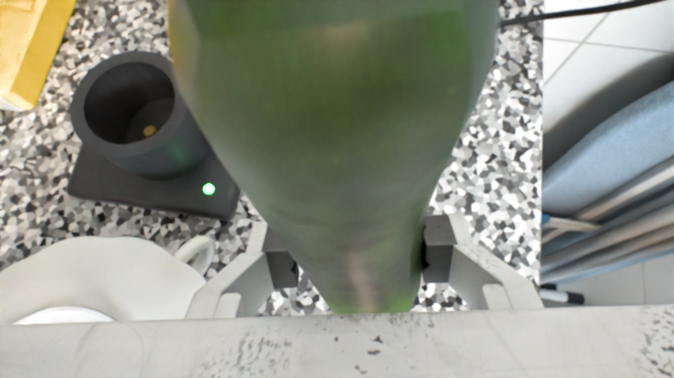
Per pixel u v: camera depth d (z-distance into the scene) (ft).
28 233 0.790
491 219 0.780
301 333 0.299
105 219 0.794
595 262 2.225
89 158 0.781
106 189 0.763
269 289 0.439
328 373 0.273
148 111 0.806
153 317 0.567
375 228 0.246
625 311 0.299
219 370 0.279
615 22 1.158
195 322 0.316
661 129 1.293
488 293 0.348
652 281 3.582
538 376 0.262
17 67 0.807
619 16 1.134
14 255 0.778
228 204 0.753
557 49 1.304
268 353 0.287
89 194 0.763
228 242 0.778
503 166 0.809
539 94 0.851
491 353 0.276
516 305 0.337
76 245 0.626
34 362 0.294
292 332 0.300
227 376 0.275
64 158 0.831
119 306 0.567
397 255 0.335
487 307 0.340
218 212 0.748
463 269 0.403
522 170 0.806
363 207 0.203
